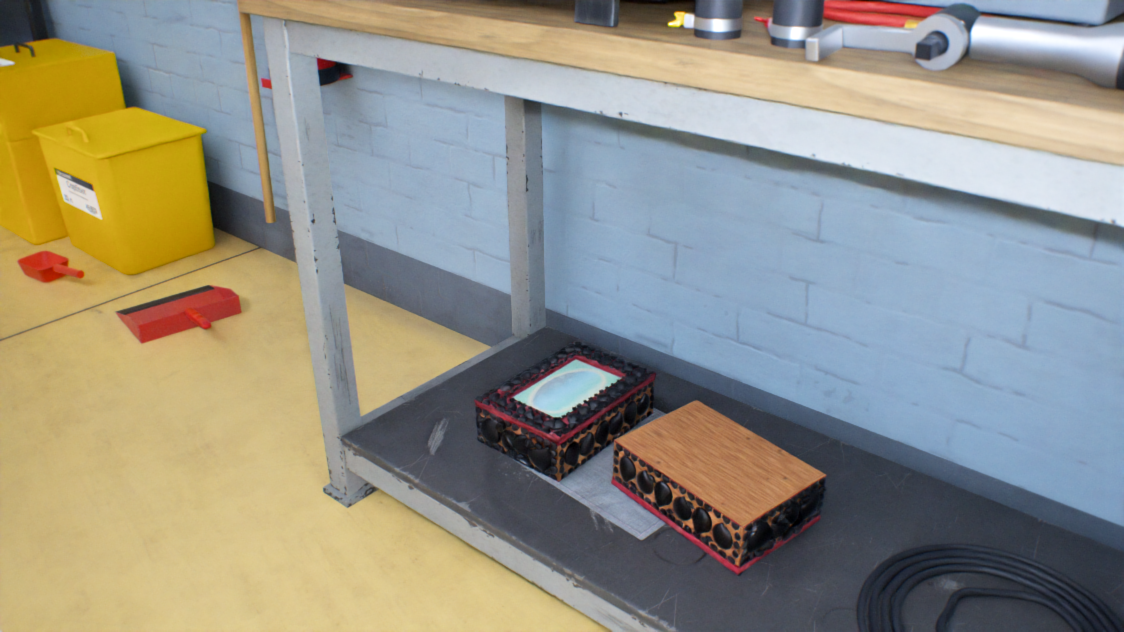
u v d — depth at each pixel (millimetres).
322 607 1378
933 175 736
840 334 1488
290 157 1335
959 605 1174
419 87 1945
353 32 1149
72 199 2513
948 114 688
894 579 1205
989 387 1351
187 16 2459
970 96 672
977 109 672
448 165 1972
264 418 1840
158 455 1728
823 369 1533
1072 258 1211
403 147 2050
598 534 1310
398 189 2115
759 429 1540
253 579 1431
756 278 1557
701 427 1386
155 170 2417
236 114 2466
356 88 2086
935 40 702
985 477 1406
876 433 1508
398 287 2251
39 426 1818
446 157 1967
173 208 2492
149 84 2736
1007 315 1296
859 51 793
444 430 1548
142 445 1758
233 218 2678
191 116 2633
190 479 1662
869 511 1346
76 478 1665
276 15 1202
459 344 2106
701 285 1639
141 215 2427
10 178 2605
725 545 1217
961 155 716
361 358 2053
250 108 2409
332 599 1393
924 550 1256
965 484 1433
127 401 1900
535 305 1839
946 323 1361
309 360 2047
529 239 1765
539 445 1399
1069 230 1201
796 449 1488
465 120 1888
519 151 1691
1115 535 1300
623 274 1752
